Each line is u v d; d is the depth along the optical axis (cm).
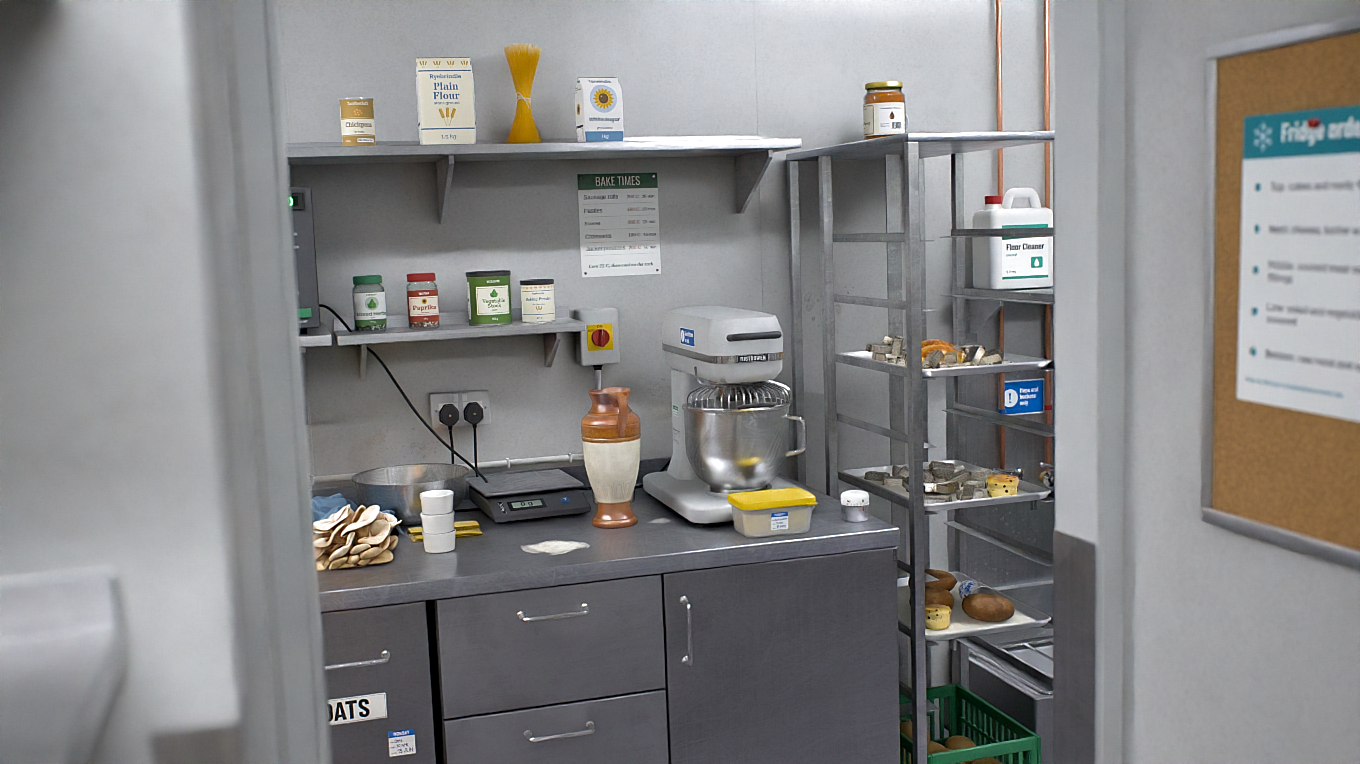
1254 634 141.4
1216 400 143.0
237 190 128.3
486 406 325.4
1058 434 167.8
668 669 269.5
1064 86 161.1
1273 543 137.7
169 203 66.9
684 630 269.6
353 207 315.1
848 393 358.8
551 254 330.5
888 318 332.3
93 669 61.1
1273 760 139.9
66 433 66.6
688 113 337.2
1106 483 161.4
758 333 280.7
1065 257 163.5
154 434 67.9
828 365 327.9
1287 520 133.9
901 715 345.4
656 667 268.6
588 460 289.1
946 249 363.1
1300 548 131.9
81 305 66.2
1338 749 130.8
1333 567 129.8
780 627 276.0
